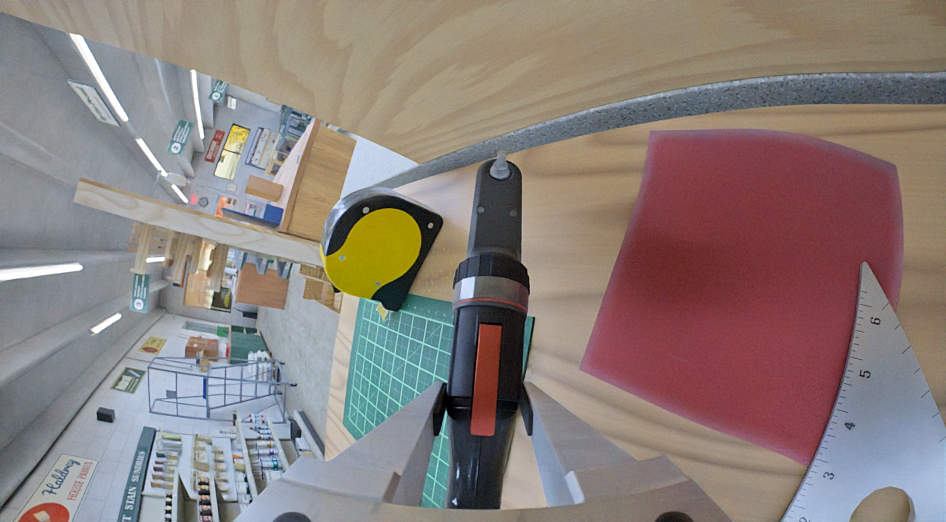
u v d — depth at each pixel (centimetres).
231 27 14.5
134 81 186.7
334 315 290.4
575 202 21.5
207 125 662.1
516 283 13.9
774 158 11.9
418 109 26.1
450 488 10.5
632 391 15.7
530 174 25.1
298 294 422.9
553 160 23.7
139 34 11.4
